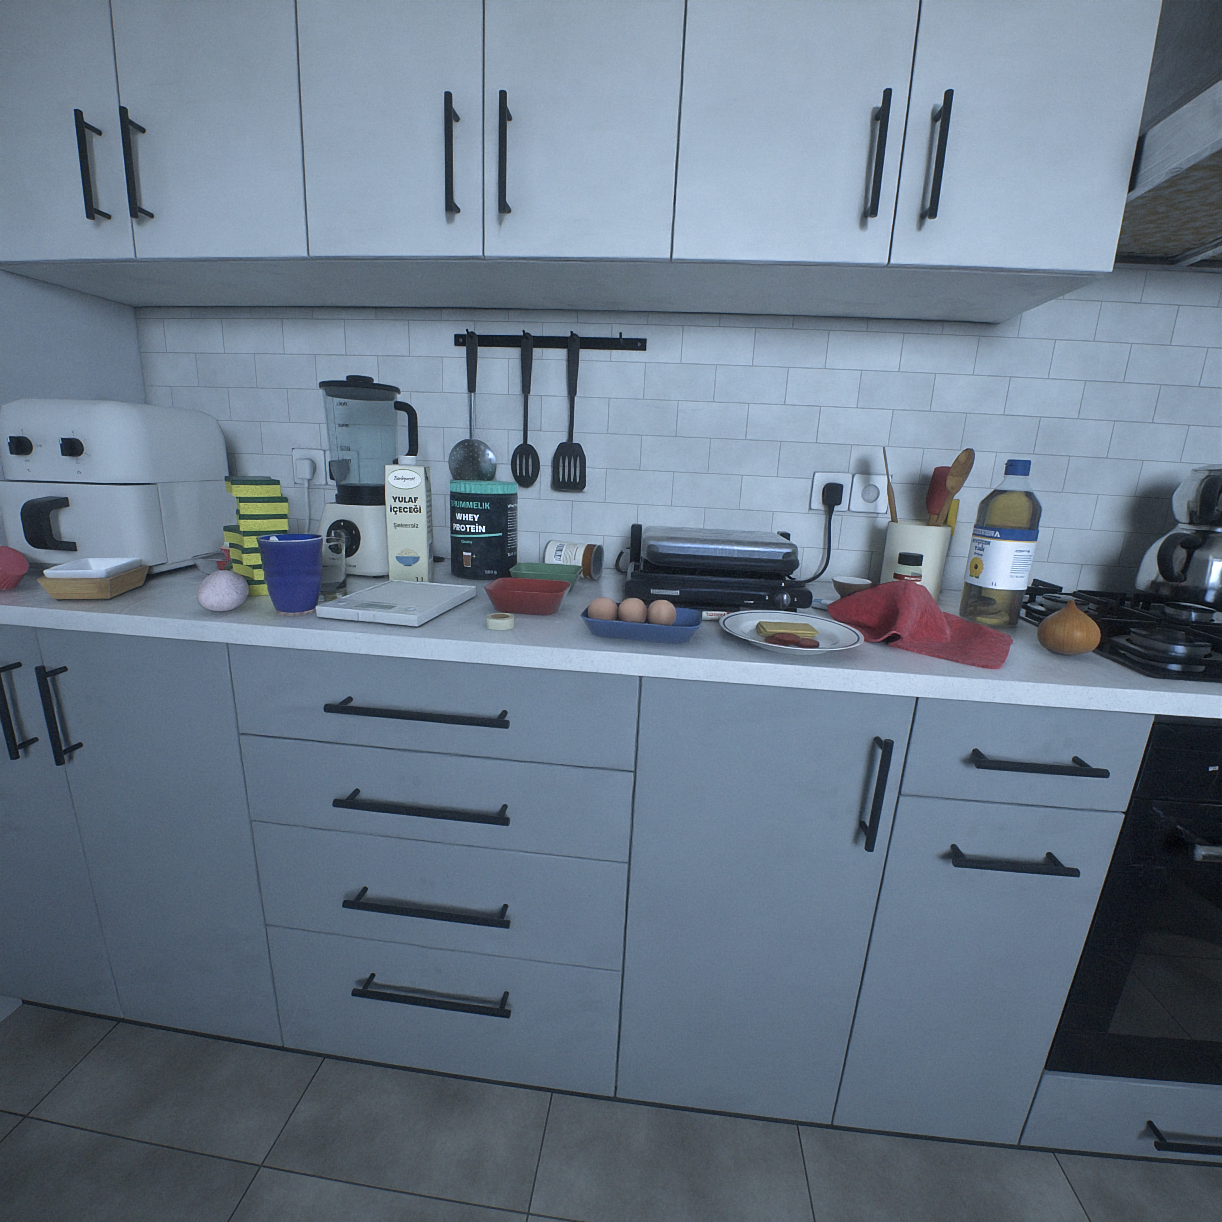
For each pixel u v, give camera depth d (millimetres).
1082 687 704
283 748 863
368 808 823
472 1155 956
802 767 786
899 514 1258
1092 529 1224
